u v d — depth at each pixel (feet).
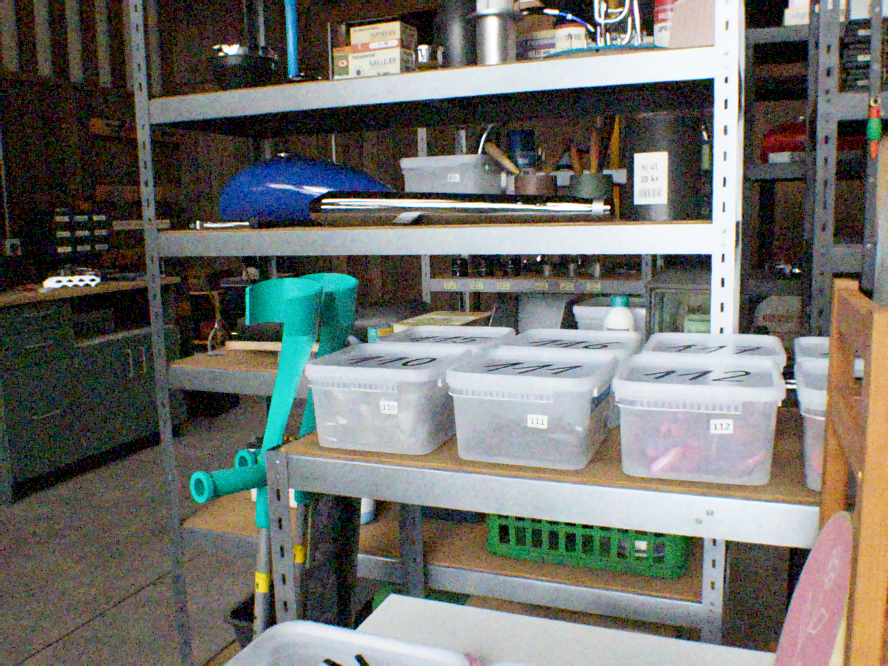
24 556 9.461
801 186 18.726
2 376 10.987
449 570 5.119
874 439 1.748
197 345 25.470
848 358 2.468
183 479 12.261
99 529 10.292
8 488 11.221
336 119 6.547
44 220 13.500
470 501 3.277
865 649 1.818
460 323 5.087
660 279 4.583
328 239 5.088
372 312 5.786
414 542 5.501
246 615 6.337
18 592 8.516
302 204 5.774
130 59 15.866
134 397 13.420
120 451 13.436
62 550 9.632
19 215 13.448
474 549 5.361
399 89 4.763
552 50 5.468
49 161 13.990
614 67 4.291
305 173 5.777
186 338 17.622
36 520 10.631
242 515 6.072
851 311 2.111
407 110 6.285
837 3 4.632
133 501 11.322
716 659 2.782
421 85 4.709
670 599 4.614
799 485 2.961
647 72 4.232
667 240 4.324
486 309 22.105
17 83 13.286
